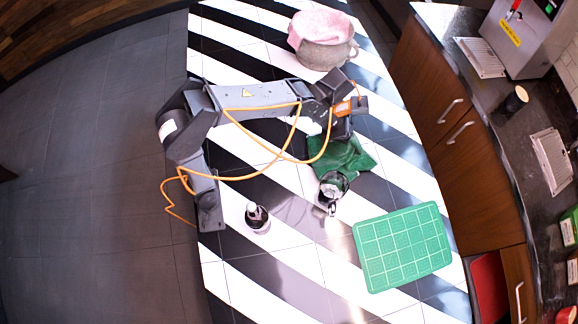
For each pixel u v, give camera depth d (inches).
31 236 54.42
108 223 57.51
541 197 22.88
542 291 17.90
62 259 52.69
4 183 61.23
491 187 29.33
